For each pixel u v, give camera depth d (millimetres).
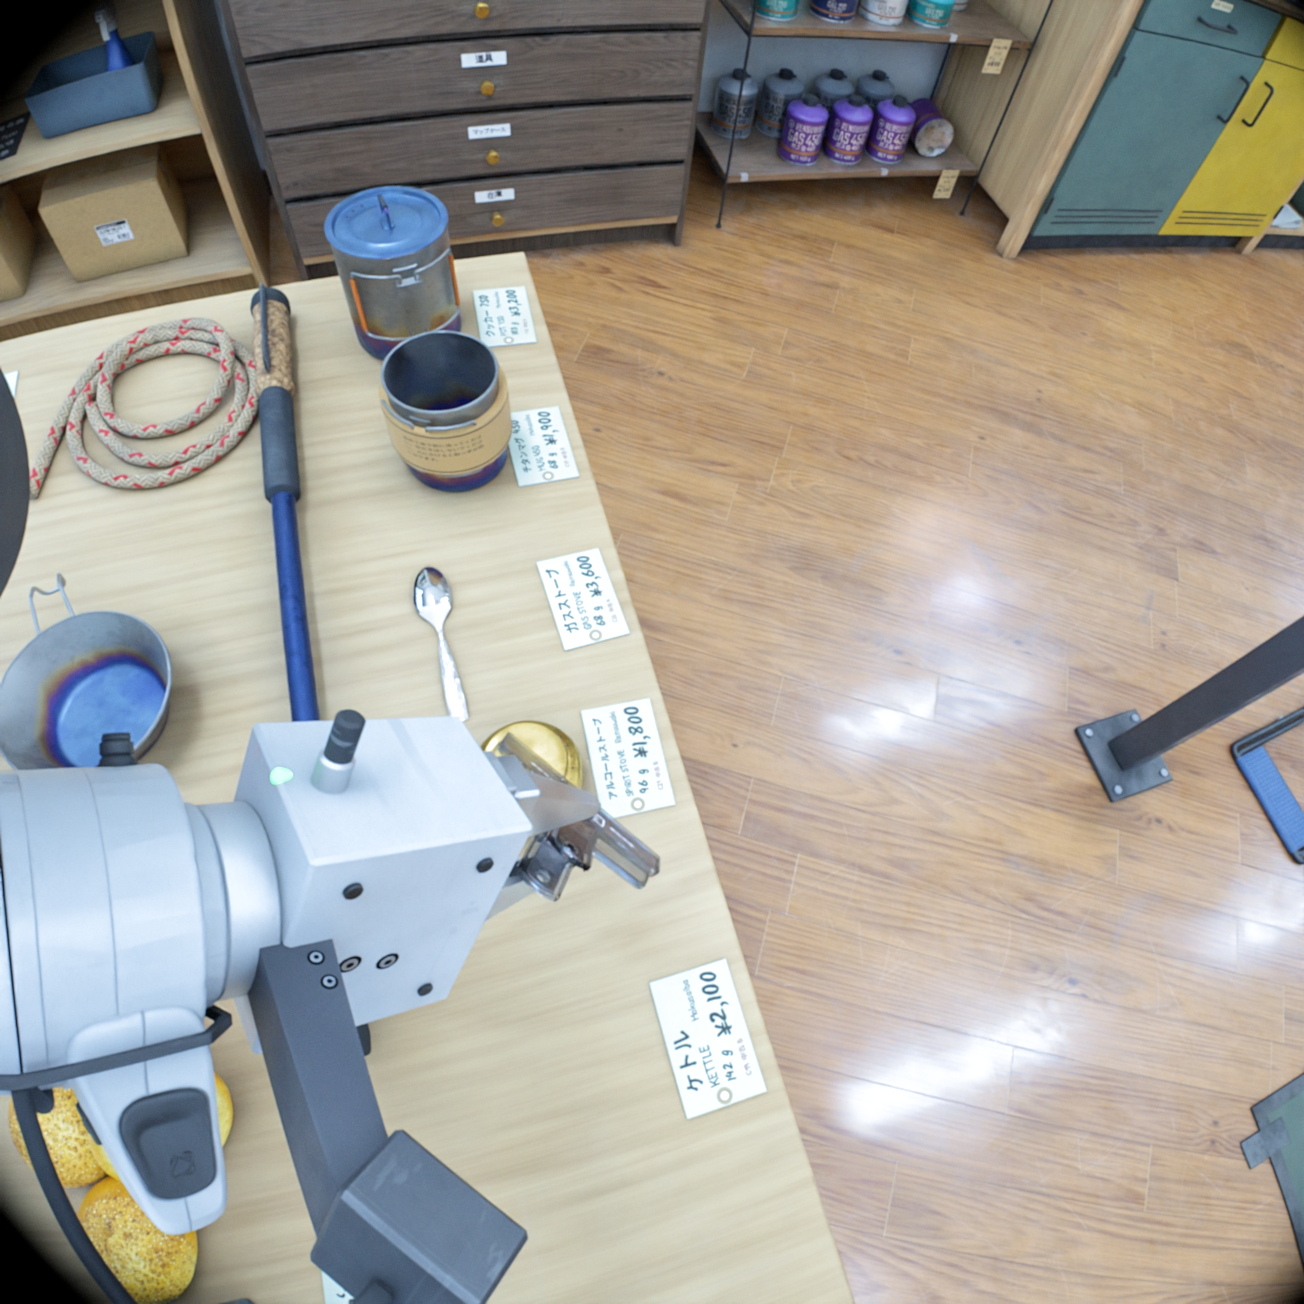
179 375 638
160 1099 179
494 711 533
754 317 1818
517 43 1356
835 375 1759
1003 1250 1005
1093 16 1549
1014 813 1318
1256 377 1994
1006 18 1797
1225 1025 1185
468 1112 421
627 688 553
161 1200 175
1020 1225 1022
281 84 1280
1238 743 1424
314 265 1687
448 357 589
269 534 576
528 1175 410
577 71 1439
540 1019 449
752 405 1684
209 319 646
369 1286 162
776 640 1419
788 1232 411
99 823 182
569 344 1704
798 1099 1076
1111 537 1638
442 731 278
